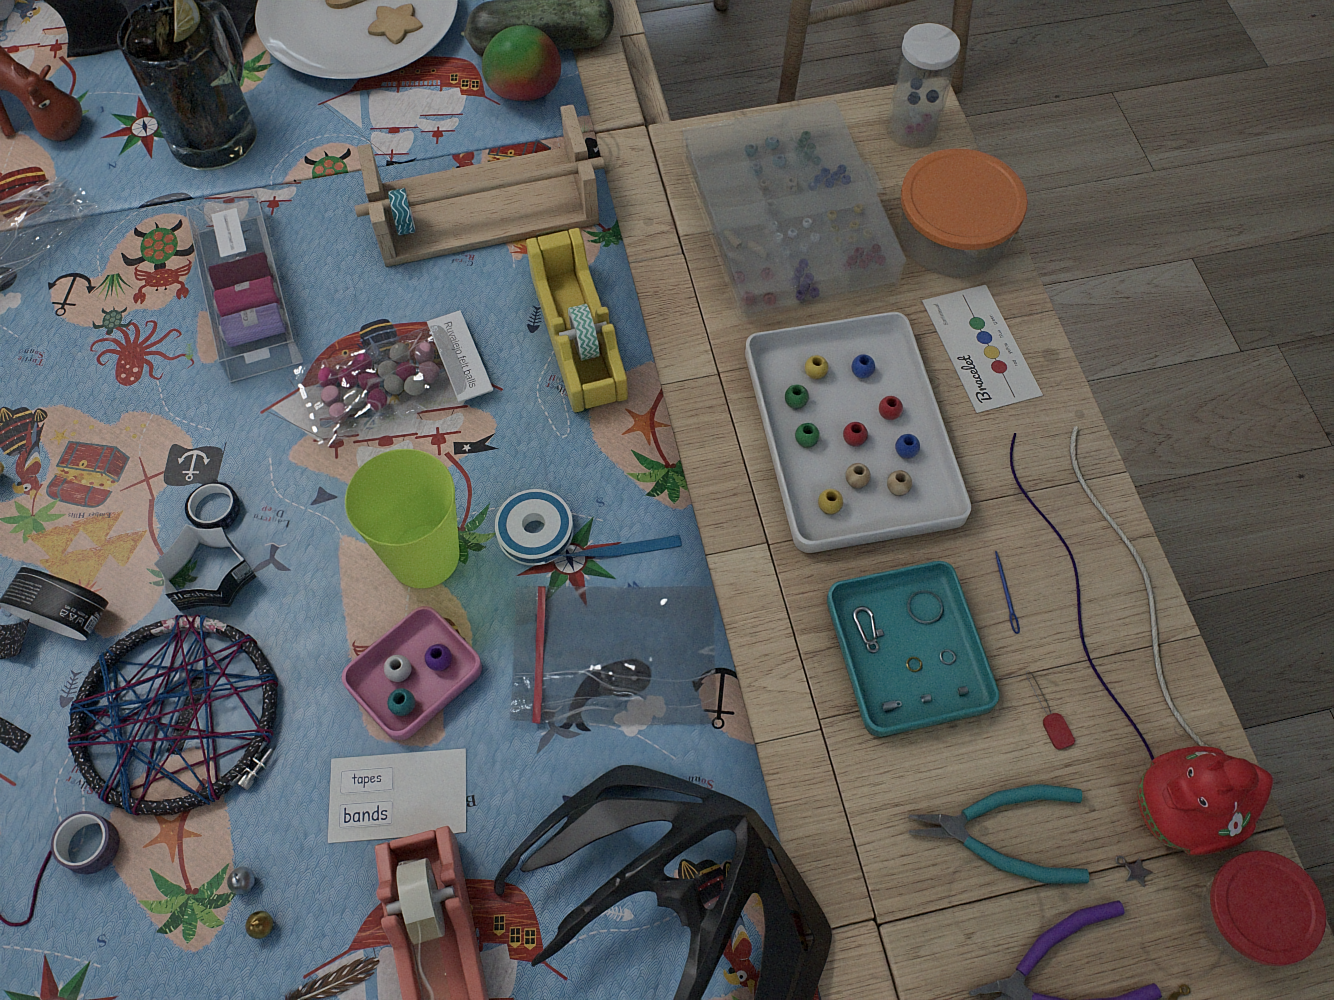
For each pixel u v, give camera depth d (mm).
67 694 919
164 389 1045
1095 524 988
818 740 905
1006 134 2189
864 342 1065
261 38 1212
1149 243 2074
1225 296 2023
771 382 1045
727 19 2323
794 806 883
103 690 921
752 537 982
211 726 906
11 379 1050
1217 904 809
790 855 866
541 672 926
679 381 1052
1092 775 893
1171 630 945
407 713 899
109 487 1001
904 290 1096
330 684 923
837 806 882
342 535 981
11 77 1125
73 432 1025
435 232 1111
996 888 856
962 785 890
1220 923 805
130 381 1049
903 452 1000
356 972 827
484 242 1110
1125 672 929
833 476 1003
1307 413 1918
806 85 2244
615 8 1307
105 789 873
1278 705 1698
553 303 1051
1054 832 874
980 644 921
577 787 887
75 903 849
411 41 1226
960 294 1092
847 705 917
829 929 840
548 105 1197
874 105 1200
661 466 1010
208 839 869
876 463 1009
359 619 947
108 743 889
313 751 899
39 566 968
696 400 1042
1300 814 1628
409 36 1231
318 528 984
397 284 1096
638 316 1080
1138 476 1866
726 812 834
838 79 2251
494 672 928
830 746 903
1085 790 888
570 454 1015
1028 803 883
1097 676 927
